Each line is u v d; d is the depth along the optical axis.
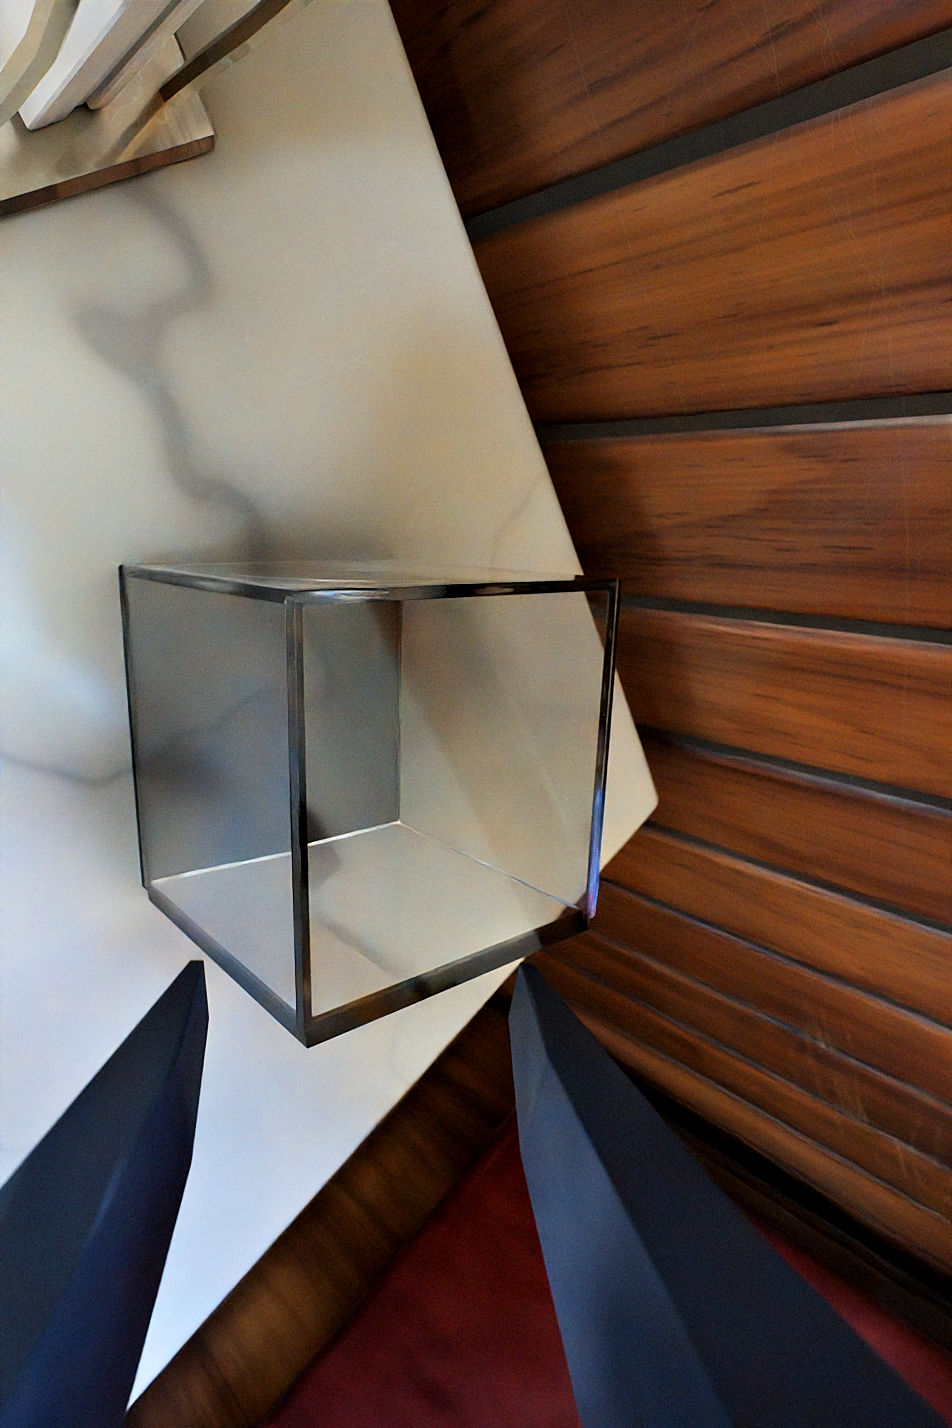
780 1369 0.057
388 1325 0.537
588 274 0.225
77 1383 0.063
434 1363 0.510
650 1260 0.064
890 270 0.175
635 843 0.414
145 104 0.159
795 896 0.348
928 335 0.178
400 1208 0.659
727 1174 0.584
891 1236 0.513
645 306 0.220
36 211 0.156
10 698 0.172
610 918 0.494
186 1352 0.636
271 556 0.203
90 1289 0.064
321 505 0.208
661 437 0.245
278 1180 0.249
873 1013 0.365
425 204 0.208
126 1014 0.205
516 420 0.243
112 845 0.193
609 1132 0.075
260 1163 0.243
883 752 0.263
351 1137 0.264
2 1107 0.190
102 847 0.192
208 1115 0.227
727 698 0.298
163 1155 0.079
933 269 0.170
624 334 0.230
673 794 0.362
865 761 0.271
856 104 0.162
